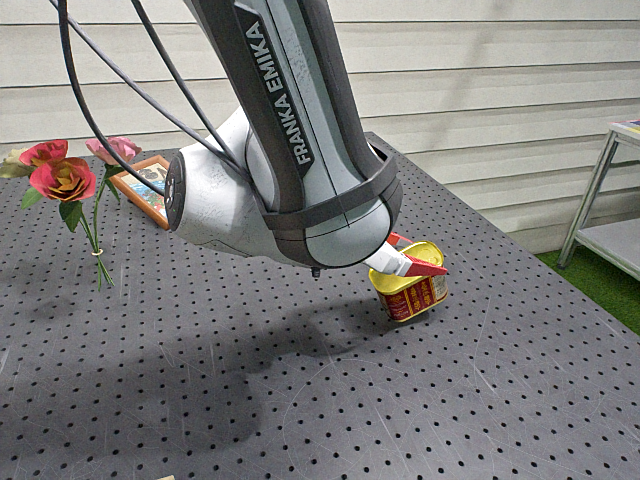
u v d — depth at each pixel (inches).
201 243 14.99
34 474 17.60
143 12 10.63
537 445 19.16
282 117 9.22
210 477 17.59
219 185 14.04
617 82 70.46
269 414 20.11
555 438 19.47
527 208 79.42
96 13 44.40
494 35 59.50
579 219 76.80
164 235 32.88
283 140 9.54
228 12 7.76
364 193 10.86
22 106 46.81
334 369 22.45
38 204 36.43
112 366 22.22
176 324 24.90
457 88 62.02
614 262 71.74
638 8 64.22
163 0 45.68
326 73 8.93
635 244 73.76
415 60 57.69
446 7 55.30
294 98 9.08
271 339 24.11
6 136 47.63
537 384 21.99
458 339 24.50
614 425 20.11
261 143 9.68
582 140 74.81
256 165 13.08
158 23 46.69
